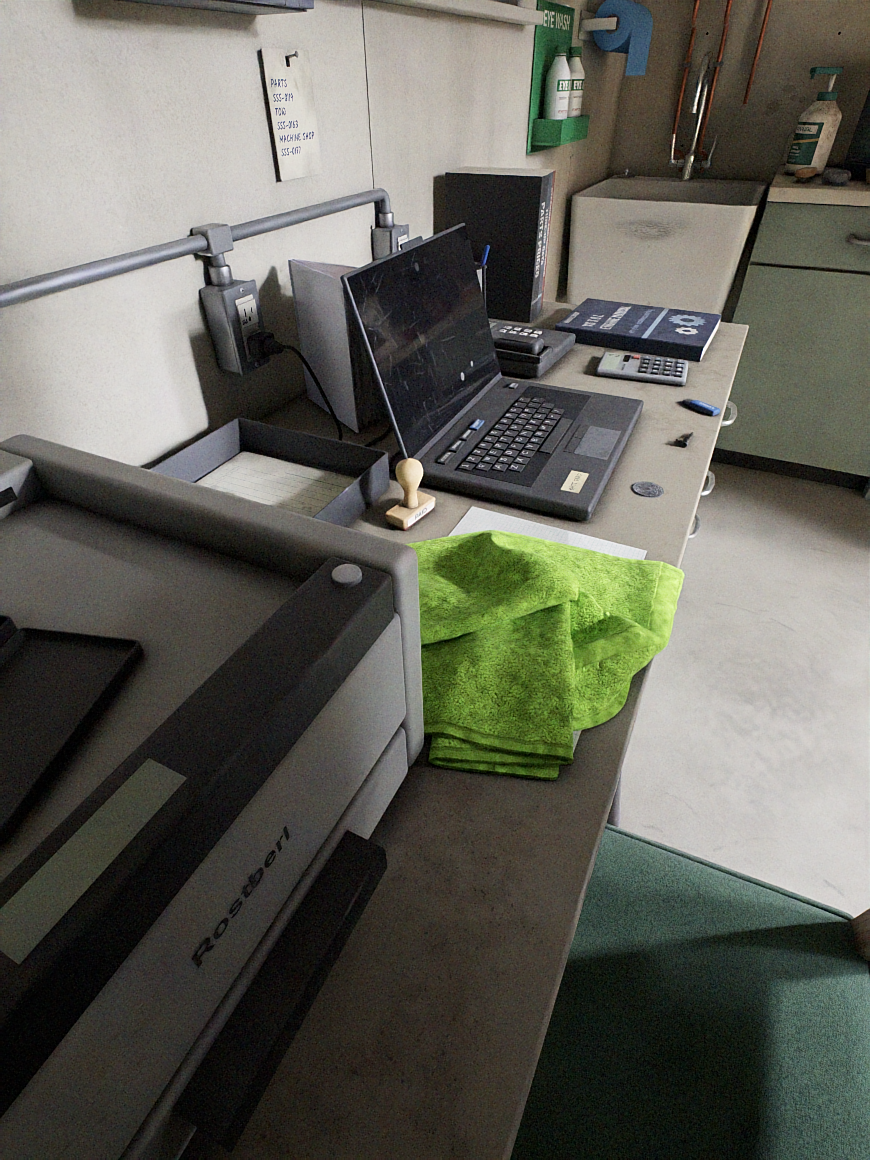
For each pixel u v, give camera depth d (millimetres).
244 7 661
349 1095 311
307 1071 319
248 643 286
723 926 611
